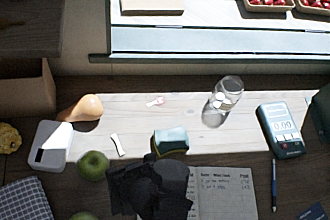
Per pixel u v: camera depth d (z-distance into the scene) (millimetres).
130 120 799
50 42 446
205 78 903
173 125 812
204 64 860
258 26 899
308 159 828
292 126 839
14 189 609
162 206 413
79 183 703
